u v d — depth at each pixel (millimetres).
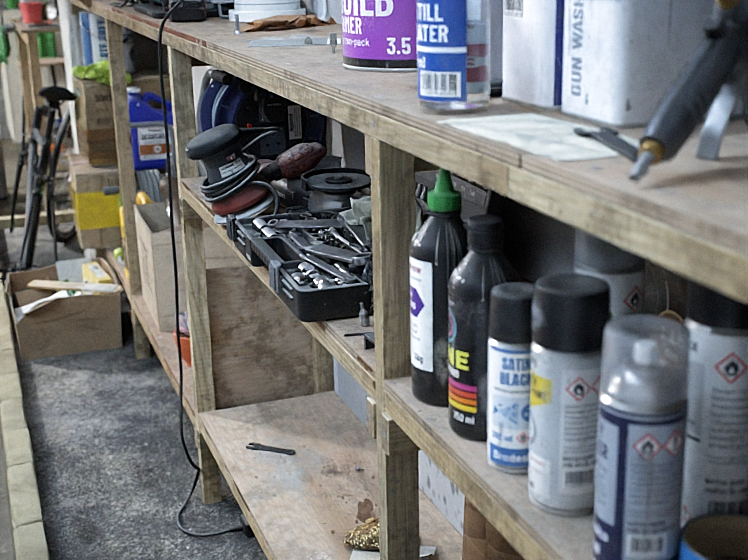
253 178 1937
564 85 1032
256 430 2386
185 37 2079
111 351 3522
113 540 2407
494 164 909
